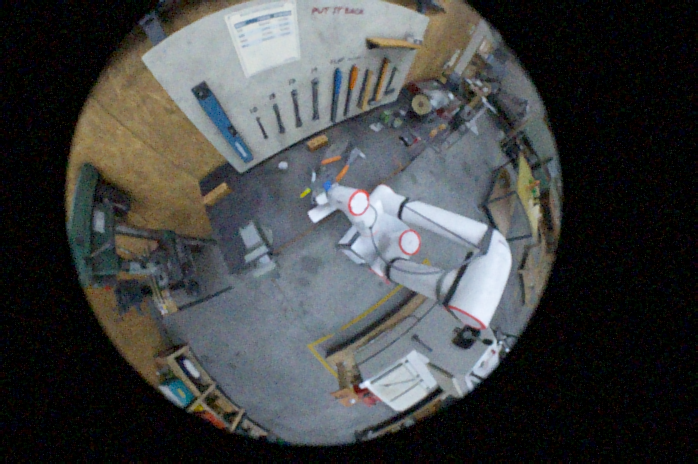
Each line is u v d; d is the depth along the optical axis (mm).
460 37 588
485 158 1870
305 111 654
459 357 329
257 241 588
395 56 544
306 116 688
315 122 763
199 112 368
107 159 272
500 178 1477
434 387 661
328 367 1045
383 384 533
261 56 330
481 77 1652
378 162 823
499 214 1294
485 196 1616
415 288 337
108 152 261
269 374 999
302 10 237
